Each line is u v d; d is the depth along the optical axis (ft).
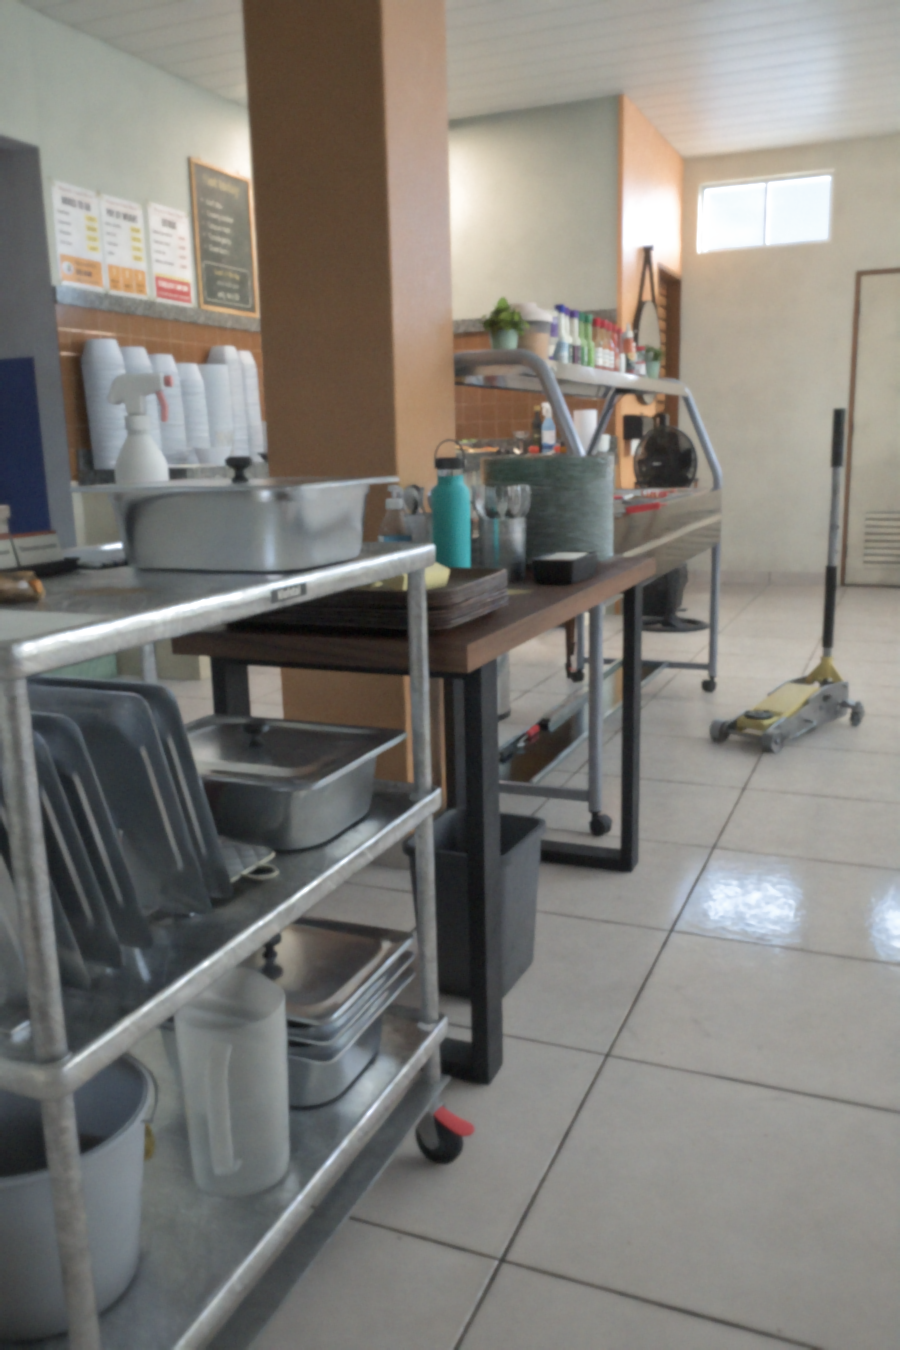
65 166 15.758
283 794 4.274
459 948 6.738
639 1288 4.465
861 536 24.360
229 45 16.584
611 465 20.457
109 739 3.424
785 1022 6.460
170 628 3.109
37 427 16.313
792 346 24.095
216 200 19.042
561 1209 4.938
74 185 15.947
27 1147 3.938
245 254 19.943
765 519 25.088
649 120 21.099
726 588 24.767
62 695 3.420
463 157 20.802
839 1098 5.707
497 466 19.747
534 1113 5.650
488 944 5.730
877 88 19.441
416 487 8.197
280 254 8.256
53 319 15.792
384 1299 4.442
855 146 22.807
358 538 4.500
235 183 19.521
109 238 16.685
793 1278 4.496
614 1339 4.214
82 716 3.418
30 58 14.998
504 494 7.766
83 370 16.067
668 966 7.182
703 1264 4.586
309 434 8.479
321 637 5.394
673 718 13.487
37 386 16.154
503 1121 5.590
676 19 15.995
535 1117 5.616
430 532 7.495
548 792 9.699
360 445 8.329
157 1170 4.252
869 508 24.174
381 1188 5.108
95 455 16.308
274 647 5.506
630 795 8.585
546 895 8.351
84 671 16.110
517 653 17.840
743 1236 4.741
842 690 12.925
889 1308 4.327
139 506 4.248
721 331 24.607
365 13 7.621
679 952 7.373
